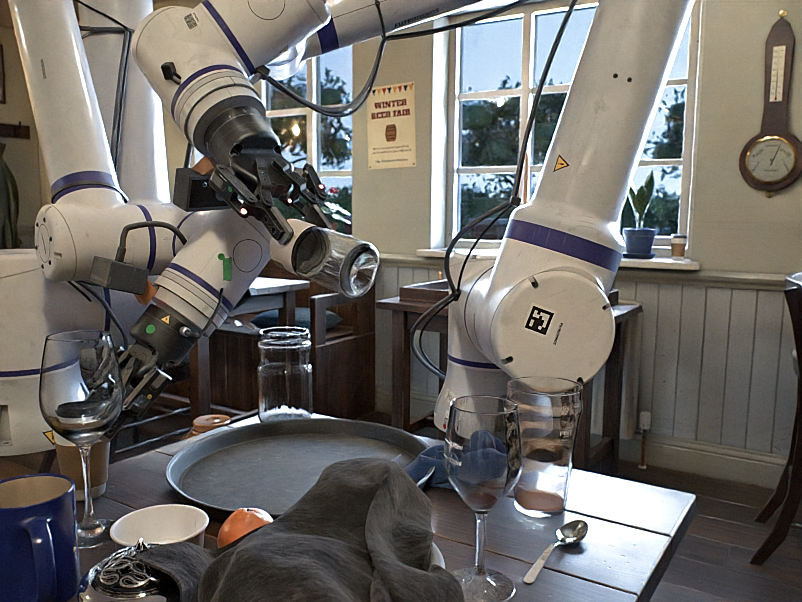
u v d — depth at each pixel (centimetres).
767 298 274.2
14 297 98.3
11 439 98.7
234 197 74.3
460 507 83.4
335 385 350.9
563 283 86.2
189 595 54.1
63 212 87.2
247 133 76.6
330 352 345.4
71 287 103.8
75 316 104.0
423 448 97.6
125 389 83.8
